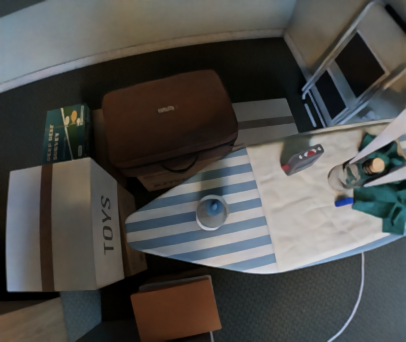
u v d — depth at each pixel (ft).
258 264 1.636
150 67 5.646
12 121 5.253
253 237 1.697
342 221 1.714
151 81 3.292
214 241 1.692
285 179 1.826
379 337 3.646
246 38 5.926
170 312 2.622
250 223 1.729
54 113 3.489
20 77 5.343
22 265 2.192
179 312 2.623
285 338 3.768
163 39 5.551
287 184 1.813
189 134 3.000
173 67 5.634
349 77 3.721
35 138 5.078
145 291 2.796
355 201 1.716
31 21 4.033
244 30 5.665
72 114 3.472
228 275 4.166
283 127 4.066
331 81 4.194
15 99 5.474
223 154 3.598
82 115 3.461
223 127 3.033
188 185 1.823
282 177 1.831
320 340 3.720
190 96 3.164
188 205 1.775
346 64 3.711
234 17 5.231
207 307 2.640
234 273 4.175
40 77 5.590
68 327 3.829
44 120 5.227
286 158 1.881
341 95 4.029
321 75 4.431
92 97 5.393
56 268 2.194
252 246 1.677
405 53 2.635
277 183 1.817
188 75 3.298
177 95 3.166
